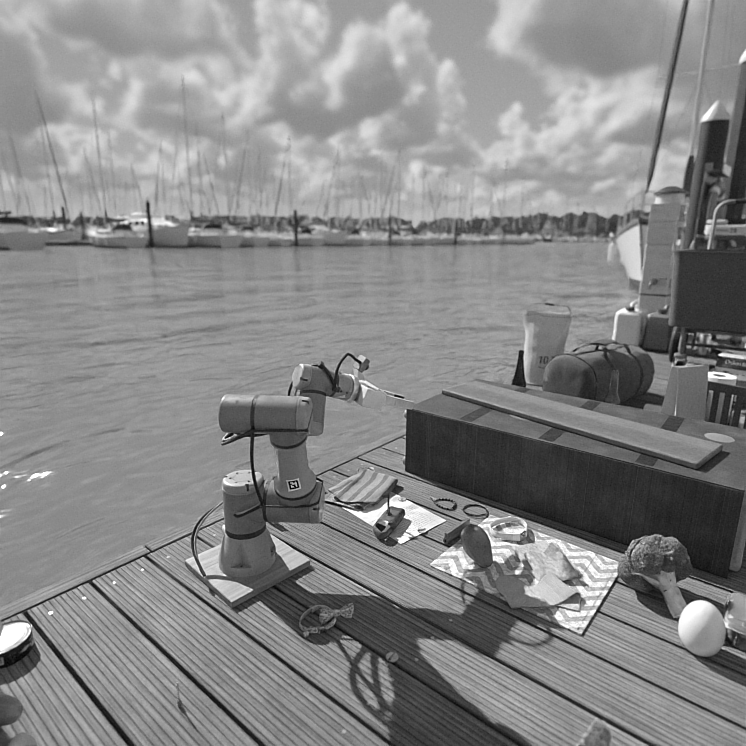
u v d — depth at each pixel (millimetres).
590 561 1229
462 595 1114
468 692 876
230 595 1083
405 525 1379
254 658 941
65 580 1147
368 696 867
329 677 904
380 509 1459
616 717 833
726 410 1955
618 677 910
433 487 1593
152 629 1008
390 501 1504
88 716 826
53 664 925
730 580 1172
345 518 1413
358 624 1027
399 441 1950
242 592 1092
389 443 1930
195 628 1012
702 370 1896
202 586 1134
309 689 878
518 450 1433
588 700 864
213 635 995
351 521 1399
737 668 932
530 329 2694
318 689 890
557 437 1410
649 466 1237
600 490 1314
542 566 1172
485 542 1194
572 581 1157
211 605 1081
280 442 1012
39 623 1021
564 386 2315
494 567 1203
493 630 1015
